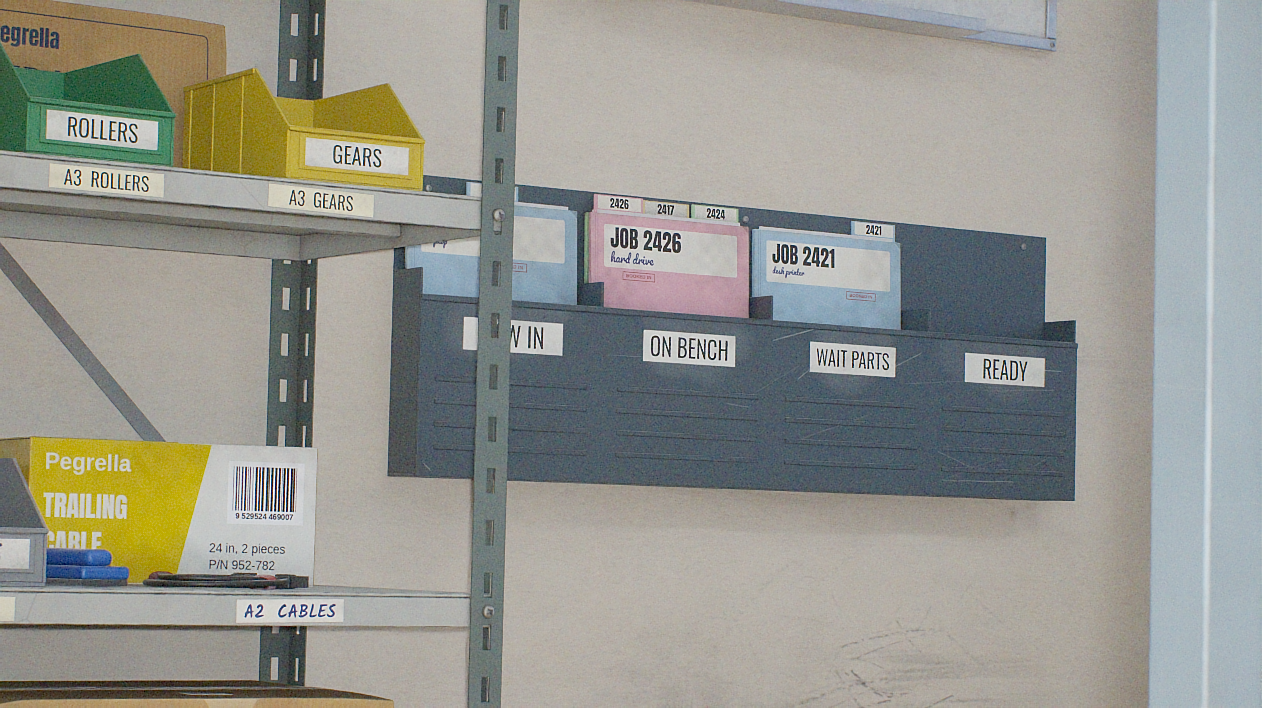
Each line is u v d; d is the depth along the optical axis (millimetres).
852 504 3758
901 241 3812
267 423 3281
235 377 3298
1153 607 1035
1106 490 3991
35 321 3173
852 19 3723
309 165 2852
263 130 2887
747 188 3688
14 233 3124
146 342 3242
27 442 2934
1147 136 4056
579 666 3528
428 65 3447
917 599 3809
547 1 3539
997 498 3832
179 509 2998
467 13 3478
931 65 3855
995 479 3801
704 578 3630
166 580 2823
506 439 2935
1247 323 1030
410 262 3402
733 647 3650
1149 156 4057
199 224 3217
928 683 3814
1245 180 1032
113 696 2797
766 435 3607
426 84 3444
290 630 3284
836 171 3764
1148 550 4028
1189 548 1022
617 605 3560
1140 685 4011
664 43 3628
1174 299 1034
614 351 3493
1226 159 1027
